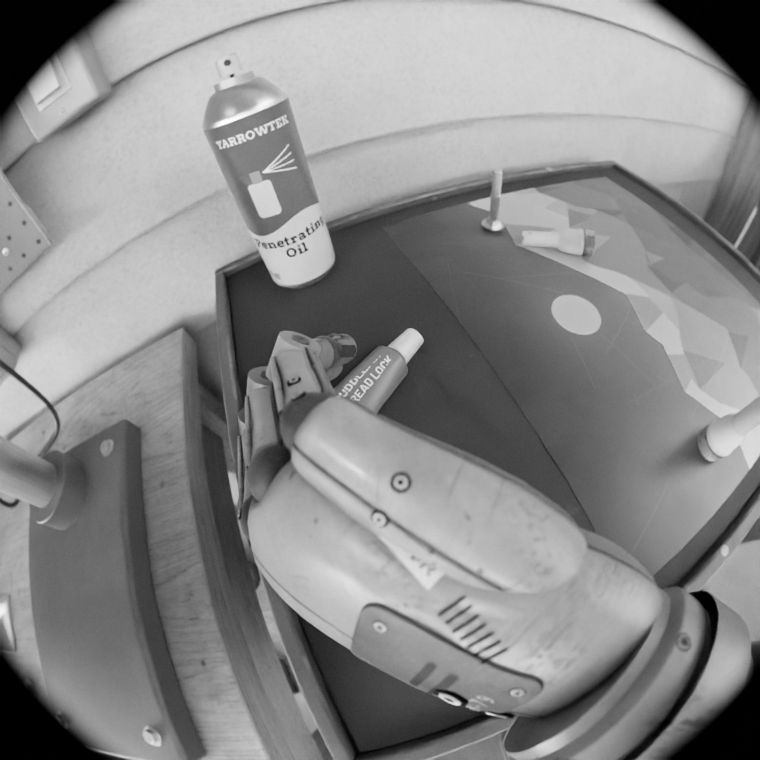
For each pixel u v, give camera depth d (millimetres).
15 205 146
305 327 268
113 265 300
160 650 173
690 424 176
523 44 248
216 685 168
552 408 202
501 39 241
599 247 279
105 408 326
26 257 186
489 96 302
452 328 247
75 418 328
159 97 191
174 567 222
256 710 166
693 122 373
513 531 51
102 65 131
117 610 176
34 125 114
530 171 362
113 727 115
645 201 326
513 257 281
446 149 359
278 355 94
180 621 197
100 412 324
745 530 123
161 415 306
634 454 176
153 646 169
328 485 61
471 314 251
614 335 224
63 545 207
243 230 350
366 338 253
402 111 295
